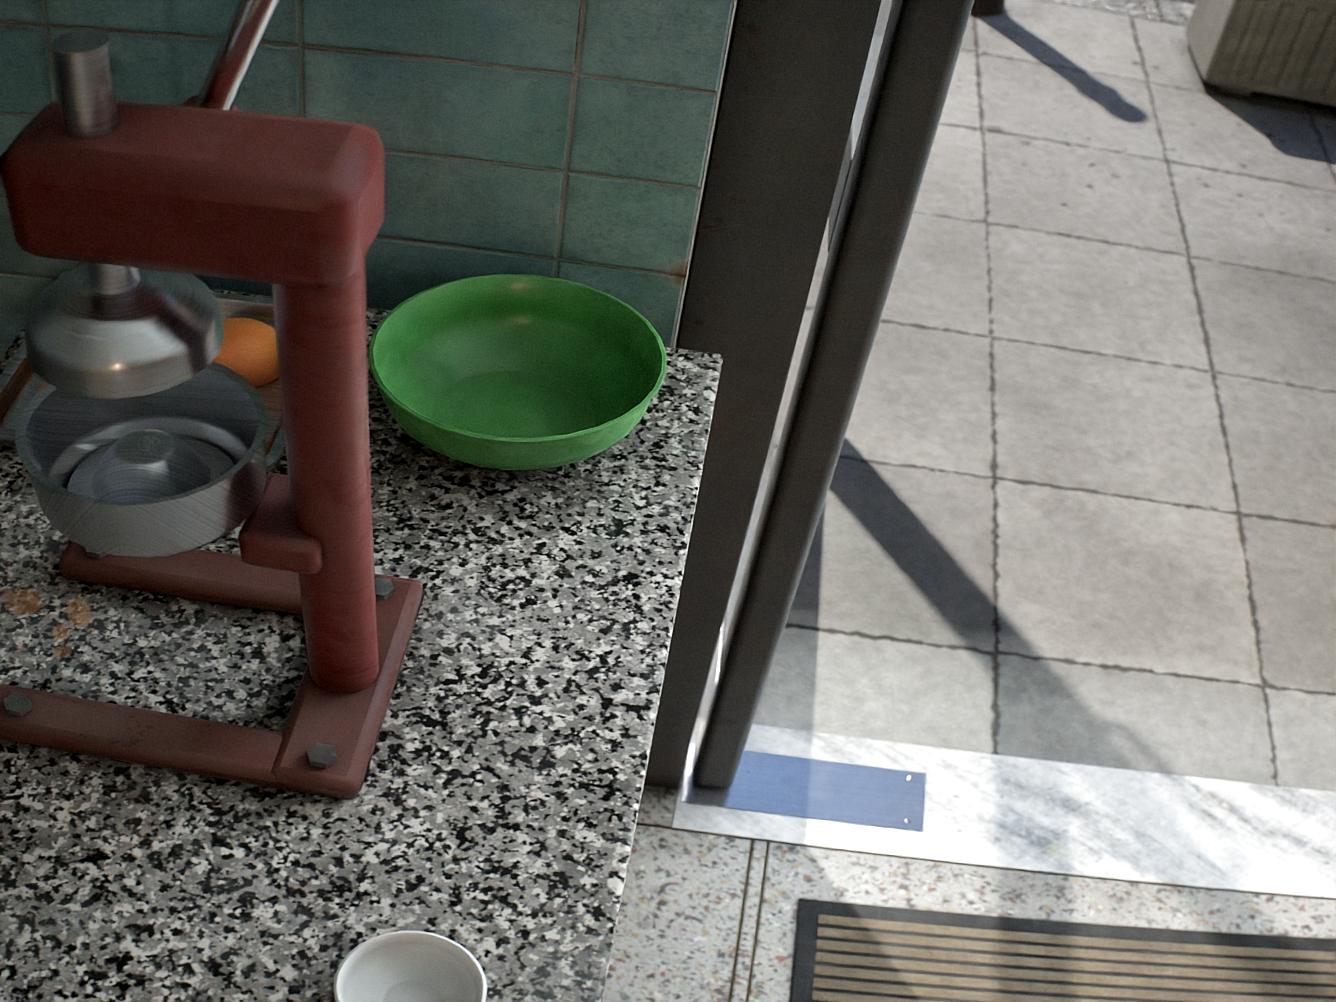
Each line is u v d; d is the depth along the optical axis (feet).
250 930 2.916
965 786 6.938
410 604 3.460
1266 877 6.677
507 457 3.649
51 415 2.839
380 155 2.296
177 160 2.185
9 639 3.364
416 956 2.866
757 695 6.194
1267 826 6.884
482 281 4.004
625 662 3.488
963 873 6.608
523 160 4.009
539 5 3.631
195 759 3.117
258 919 2.936
